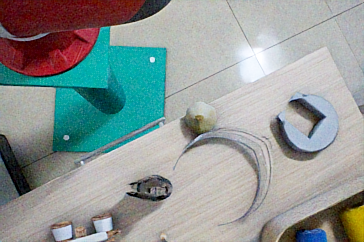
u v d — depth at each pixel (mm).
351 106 628
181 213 601
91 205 594
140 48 1434
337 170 619
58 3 325
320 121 607
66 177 595
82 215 592
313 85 627
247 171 611
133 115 1415
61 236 561
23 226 586
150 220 597
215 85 1453
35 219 588
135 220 596
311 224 604
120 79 1422
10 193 1230
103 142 1402
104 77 670
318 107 600
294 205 611
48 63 657
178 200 602
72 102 1406
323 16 1496
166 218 599
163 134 608
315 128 604
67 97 1407
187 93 1446
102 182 598
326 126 599
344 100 628
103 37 675
